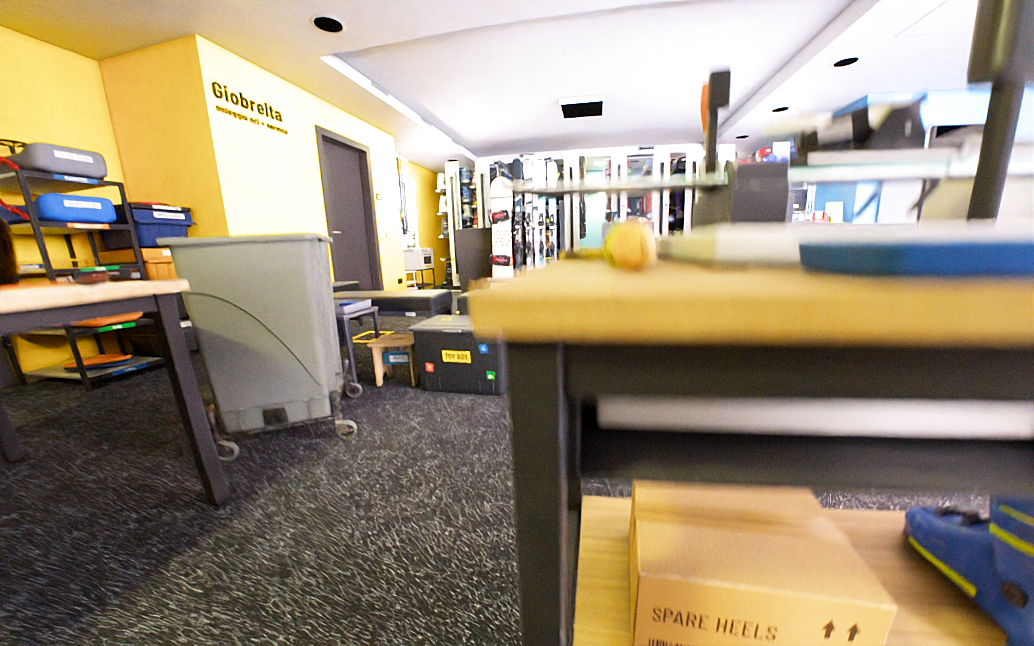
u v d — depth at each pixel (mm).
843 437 315
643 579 420
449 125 5120
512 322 225
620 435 345
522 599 293
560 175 6098
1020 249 178
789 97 3834
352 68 3297
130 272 2233
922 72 3156
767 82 3820
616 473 287
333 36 2517
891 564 559
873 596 365
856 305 186
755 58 3304
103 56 2475
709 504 532
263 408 1316
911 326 183
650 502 545
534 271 377
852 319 188
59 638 652
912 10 2278
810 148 430
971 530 485
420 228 6966
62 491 1113
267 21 2280
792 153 5389
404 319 4089
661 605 424
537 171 4208
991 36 274
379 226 4710
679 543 463
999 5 267
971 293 174
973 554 466
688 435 338
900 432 297
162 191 2692
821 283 214
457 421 1624
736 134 5251
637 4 2304
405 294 2377
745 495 545
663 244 585
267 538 936
